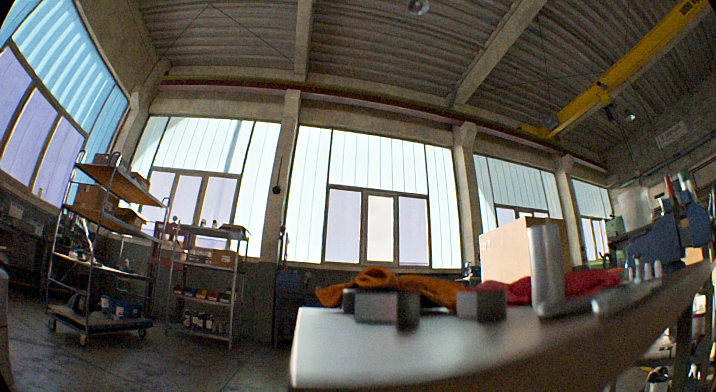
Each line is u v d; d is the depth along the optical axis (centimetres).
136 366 138.7
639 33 307.5
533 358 8.3
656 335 10.8
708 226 22.1
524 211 624.9
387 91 645.1
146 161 458.1
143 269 382.3
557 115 595.0
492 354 9.2
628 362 9.3
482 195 613.2
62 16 156.6
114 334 190.9
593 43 396.2
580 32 385.6
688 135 398.7
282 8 435.0
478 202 548.3
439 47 526.7
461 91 616.7
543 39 442.3
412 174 586.6
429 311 43.6
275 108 553.0
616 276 27.0
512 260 181.8
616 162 746.2
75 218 295.0
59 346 93.9
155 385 121.2
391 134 601.3
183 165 477.6
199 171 477.9
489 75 585.4
